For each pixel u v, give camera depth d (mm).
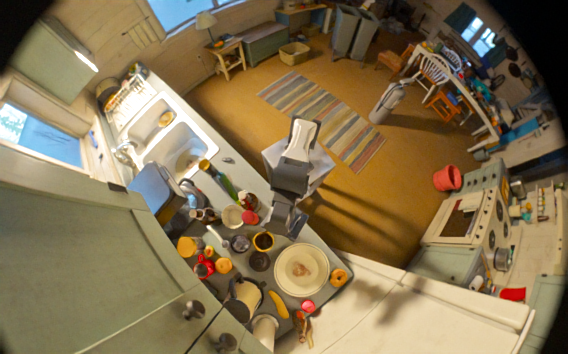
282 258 769
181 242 707
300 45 1800
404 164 1697
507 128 1049
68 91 430
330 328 563
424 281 371
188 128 991
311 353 500
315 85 1872
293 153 374
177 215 798
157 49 1131
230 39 1441
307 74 1913
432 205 1616
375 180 1701
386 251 1609
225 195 836
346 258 1035
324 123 1803
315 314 743
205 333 222
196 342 192
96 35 458
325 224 1687
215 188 843
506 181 658
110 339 94
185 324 205
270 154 925
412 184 1664
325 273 747
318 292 757
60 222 118
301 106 1846
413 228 1610
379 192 1684
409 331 284
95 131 721
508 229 643
